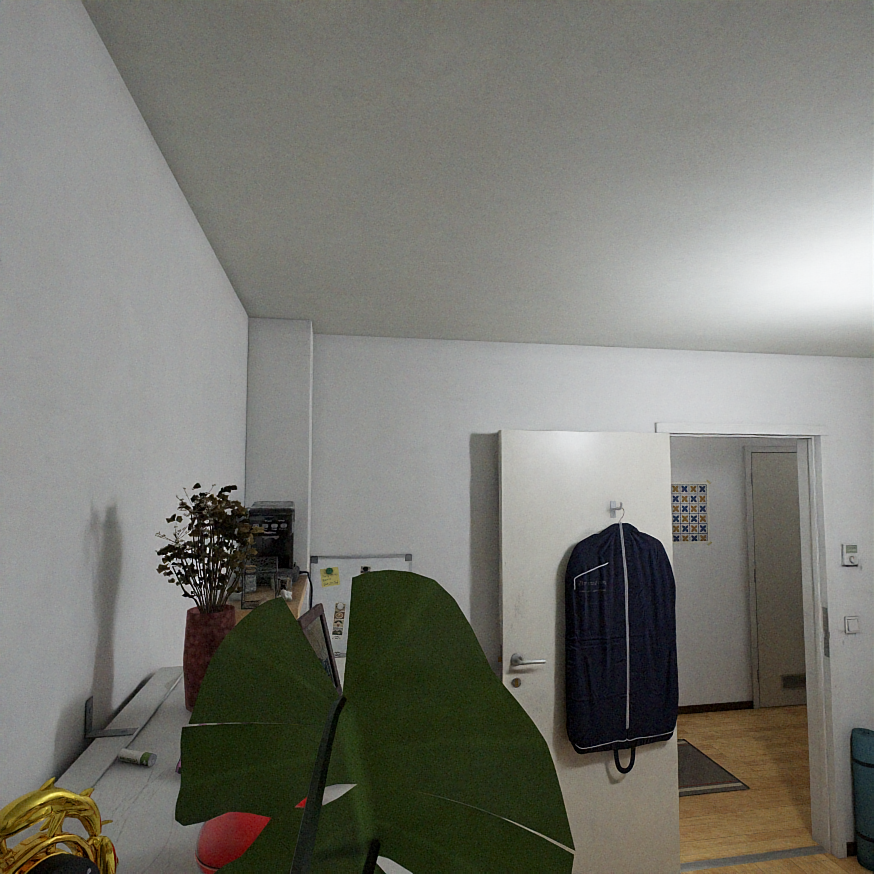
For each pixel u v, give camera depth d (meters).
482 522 2.647
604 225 1.466
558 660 2.562
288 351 2.314
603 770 2.582
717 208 1.374
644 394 2.831
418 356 2.642
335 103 0.989
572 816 2.533
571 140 1.098
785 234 1.520
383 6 0.786
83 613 0.807
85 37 0.792
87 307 0.808
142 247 1.034
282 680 0.268
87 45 0.798
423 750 0.235
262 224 1.460
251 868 0.257
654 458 2.743
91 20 0.810
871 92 0.961
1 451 0.604
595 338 2.646
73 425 0.769
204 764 0.268
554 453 2.618
